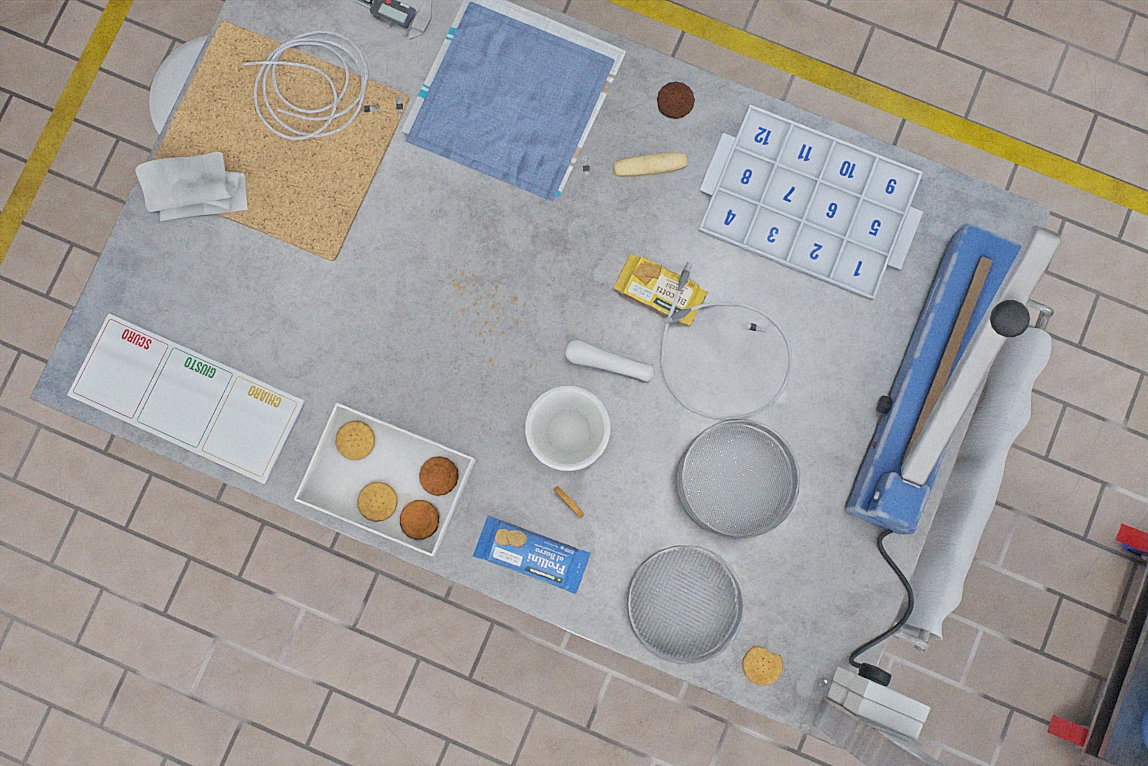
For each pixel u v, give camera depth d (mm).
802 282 1647
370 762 2378
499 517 1602
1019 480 2455
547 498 1606
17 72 2584
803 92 2575
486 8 1700
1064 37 2591
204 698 2396
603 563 1593
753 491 1552
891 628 1576
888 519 1482
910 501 1480
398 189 1667
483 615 2419
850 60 2585
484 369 1631
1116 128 2562
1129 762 2182
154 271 1651
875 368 1630
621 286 1632
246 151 1671
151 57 2588
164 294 1646
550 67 1687
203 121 1678
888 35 2593
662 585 1589
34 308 2510
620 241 1656
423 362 1632
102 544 2440
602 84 1684
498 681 2400
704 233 1656
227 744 2383
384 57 1694
